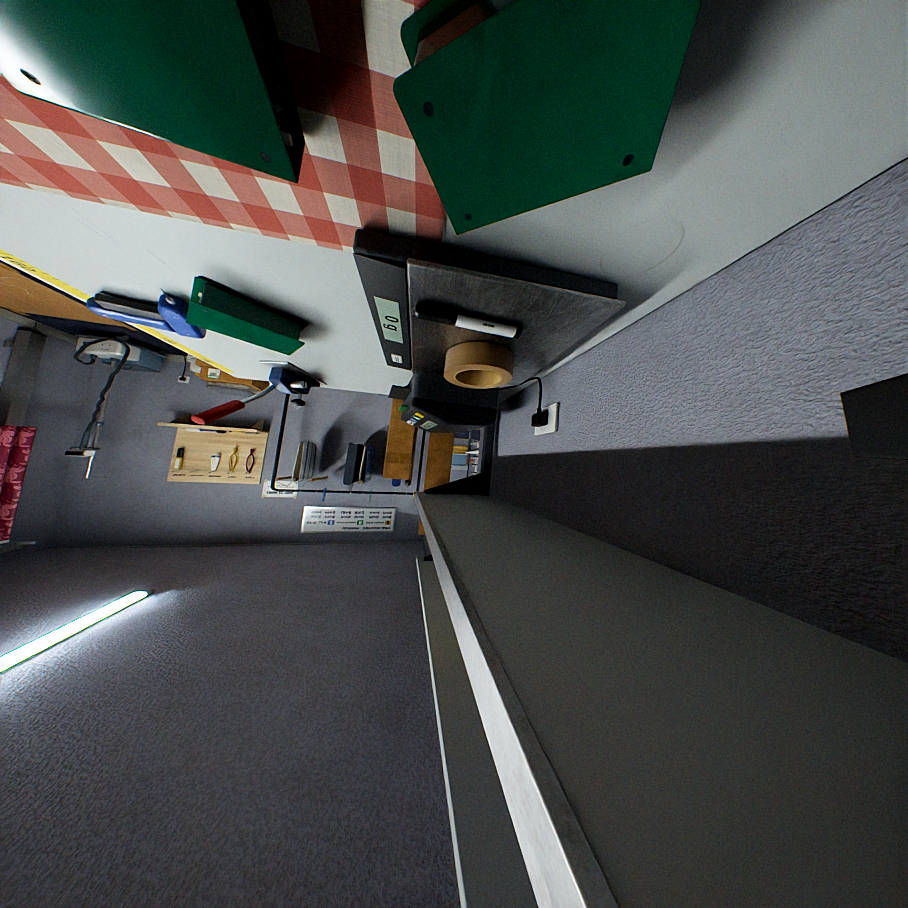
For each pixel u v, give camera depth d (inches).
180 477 88.46
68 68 4.69
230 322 13.59
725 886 2.37
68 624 46.90
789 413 8.17
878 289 6.84
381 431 106.48
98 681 35.94
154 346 84.60
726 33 4.74
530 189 6.30
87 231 9.94
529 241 9.31
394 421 33.66
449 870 20.94
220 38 4.26
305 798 24.86
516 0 3.76
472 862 7.59
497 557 10.62
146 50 4.43
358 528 101.21
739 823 2.81
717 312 10.49
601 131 5.16
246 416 95.17
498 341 14.19
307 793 25.24
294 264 11.07
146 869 20.16
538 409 22.01
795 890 2.37
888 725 4.07
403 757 28.76
